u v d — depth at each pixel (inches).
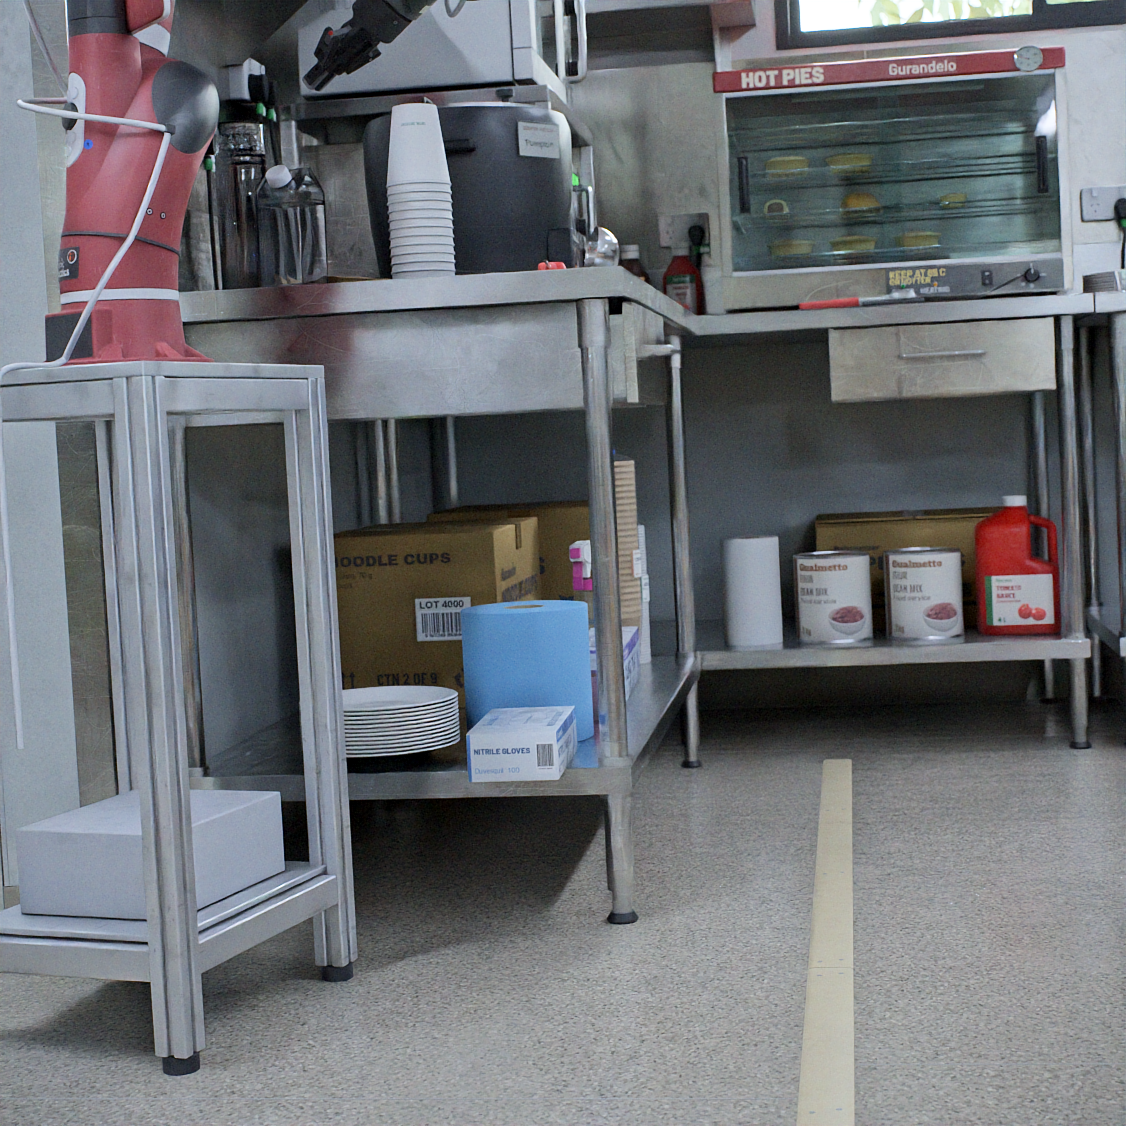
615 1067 80.86
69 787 102.33
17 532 101.90
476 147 115.03
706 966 95.21
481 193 115.31
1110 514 174.56
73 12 88.23
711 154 177.51
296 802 134.24
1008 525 153.24
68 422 101.06
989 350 147.93
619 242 179.15
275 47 136.98
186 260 113.62
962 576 162.35
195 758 107.03
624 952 98.48
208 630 117.86
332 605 95.37
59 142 100.23
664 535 180.28
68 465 101.19
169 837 81.80
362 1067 82.48
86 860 86.91
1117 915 100.88
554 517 159.38
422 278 102.30
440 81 130.72
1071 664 149.99
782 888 110.26
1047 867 112.13
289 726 124.13
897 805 131.98
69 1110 78.90
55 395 82.48
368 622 128.88
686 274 174.06
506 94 117.95
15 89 100.50
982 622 154.53
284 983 95.91
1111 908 102.34
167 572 82.07
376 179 118.09
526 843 125.71
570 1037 85.15
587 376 102.72
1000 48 173.40
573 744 107.41
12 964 85.29
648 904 108.11
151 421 81.18
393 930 105.18
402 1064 82.61
